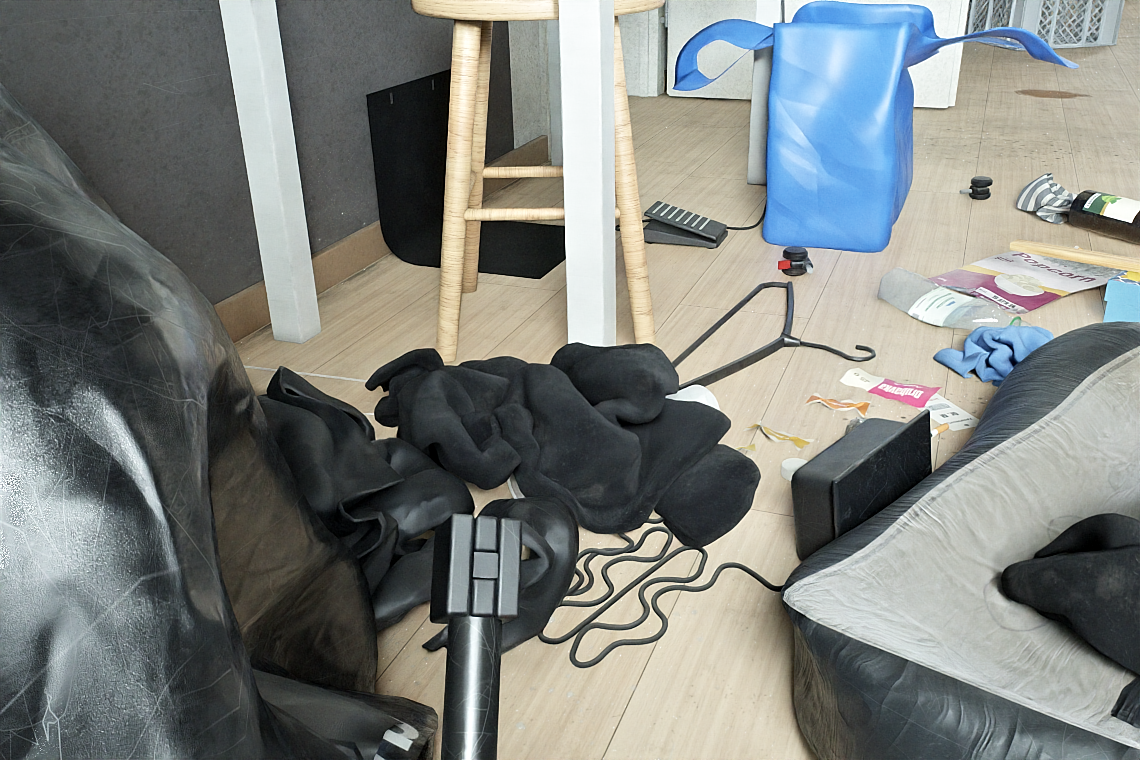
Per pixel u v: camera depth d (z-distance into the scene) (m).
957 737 0.567
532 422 1.002
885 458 0.919
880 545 0.781
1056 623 0.764
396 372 1.165
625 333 1.448
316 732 0.371
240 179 1.434
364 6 1.661
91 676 0.289
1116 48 3.793
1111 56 3.626
